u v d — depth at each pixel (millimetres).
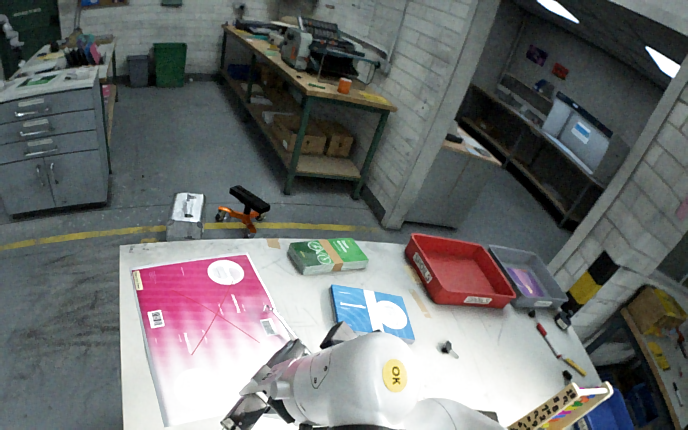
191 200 2021
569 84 2309
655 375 937
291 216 2416
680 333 1109
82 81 1561
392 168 2197
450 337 865
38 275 2013
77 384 1690
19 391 1654
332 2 2085
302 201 2528
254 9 3058
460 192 2256
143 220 2290
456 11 1052
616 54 1220
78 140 1851
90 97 1625
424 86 1608
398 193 2194
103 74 1900
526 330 920
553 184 3429
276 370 421
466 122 4126
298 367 352
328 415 302
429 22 1289
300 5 2589
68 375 1710
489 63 3285
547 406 604
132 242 2176
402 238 2433
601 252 900
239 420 524
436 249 1020
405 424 277
